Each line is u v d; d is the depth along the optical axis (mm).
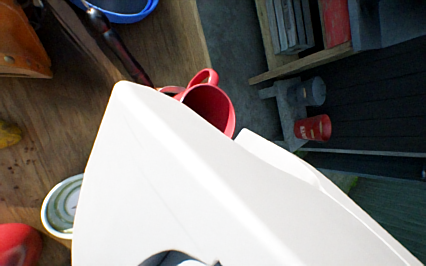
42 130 238
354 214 56
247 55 1650
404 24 1158
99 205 53
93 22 170
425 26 1095
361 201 2959
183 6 354
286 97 1611
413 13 1115
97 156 63
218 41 1440
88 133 269
